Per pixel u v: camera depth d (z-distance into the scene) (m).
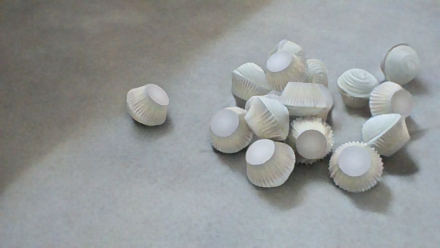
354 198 0.766
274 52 0.970
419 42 1.113
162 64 1.038
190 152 0.840
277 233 0.715
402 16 1.202
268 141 0.759
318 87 0.816
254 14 1.203
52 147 0.846
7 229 0.717
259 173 0.750
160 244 0.699
